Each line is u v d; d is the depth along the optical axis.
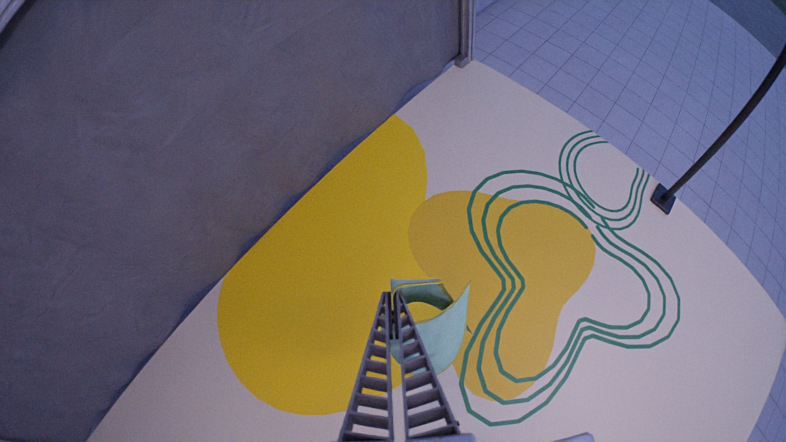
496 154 0.781
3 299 0.289
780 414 0.782
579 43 1.916
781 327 0.474
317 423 0.604
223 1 0.377
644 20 1.989
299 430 0.601
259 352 0.674
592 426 0.526
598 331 0.598
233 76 0.471
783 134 1.432
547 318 0.626
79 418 0.572
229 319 0.710
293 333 0.682
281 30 0.492
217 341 0.693
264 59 0.503
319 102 0.677
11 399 0.332
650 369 0.544
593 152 0.751
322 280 0.719
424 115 0.851
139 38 0.321
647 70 1.774
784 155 1.372
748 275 0.559
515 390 0.583
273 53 0.510
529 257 0.679
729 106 1.593
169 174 0.496
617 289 0.623
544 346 0.606
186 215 0.576
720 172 1.431
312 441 0.589
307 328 0.683
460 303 0.302
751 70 1.705
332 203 0.787
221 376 0.660
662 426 0.488
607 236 0.669
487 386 0.594
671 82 1.718
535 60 1.882
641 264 0.632
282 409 0.621
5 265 0.283
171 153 0.468
